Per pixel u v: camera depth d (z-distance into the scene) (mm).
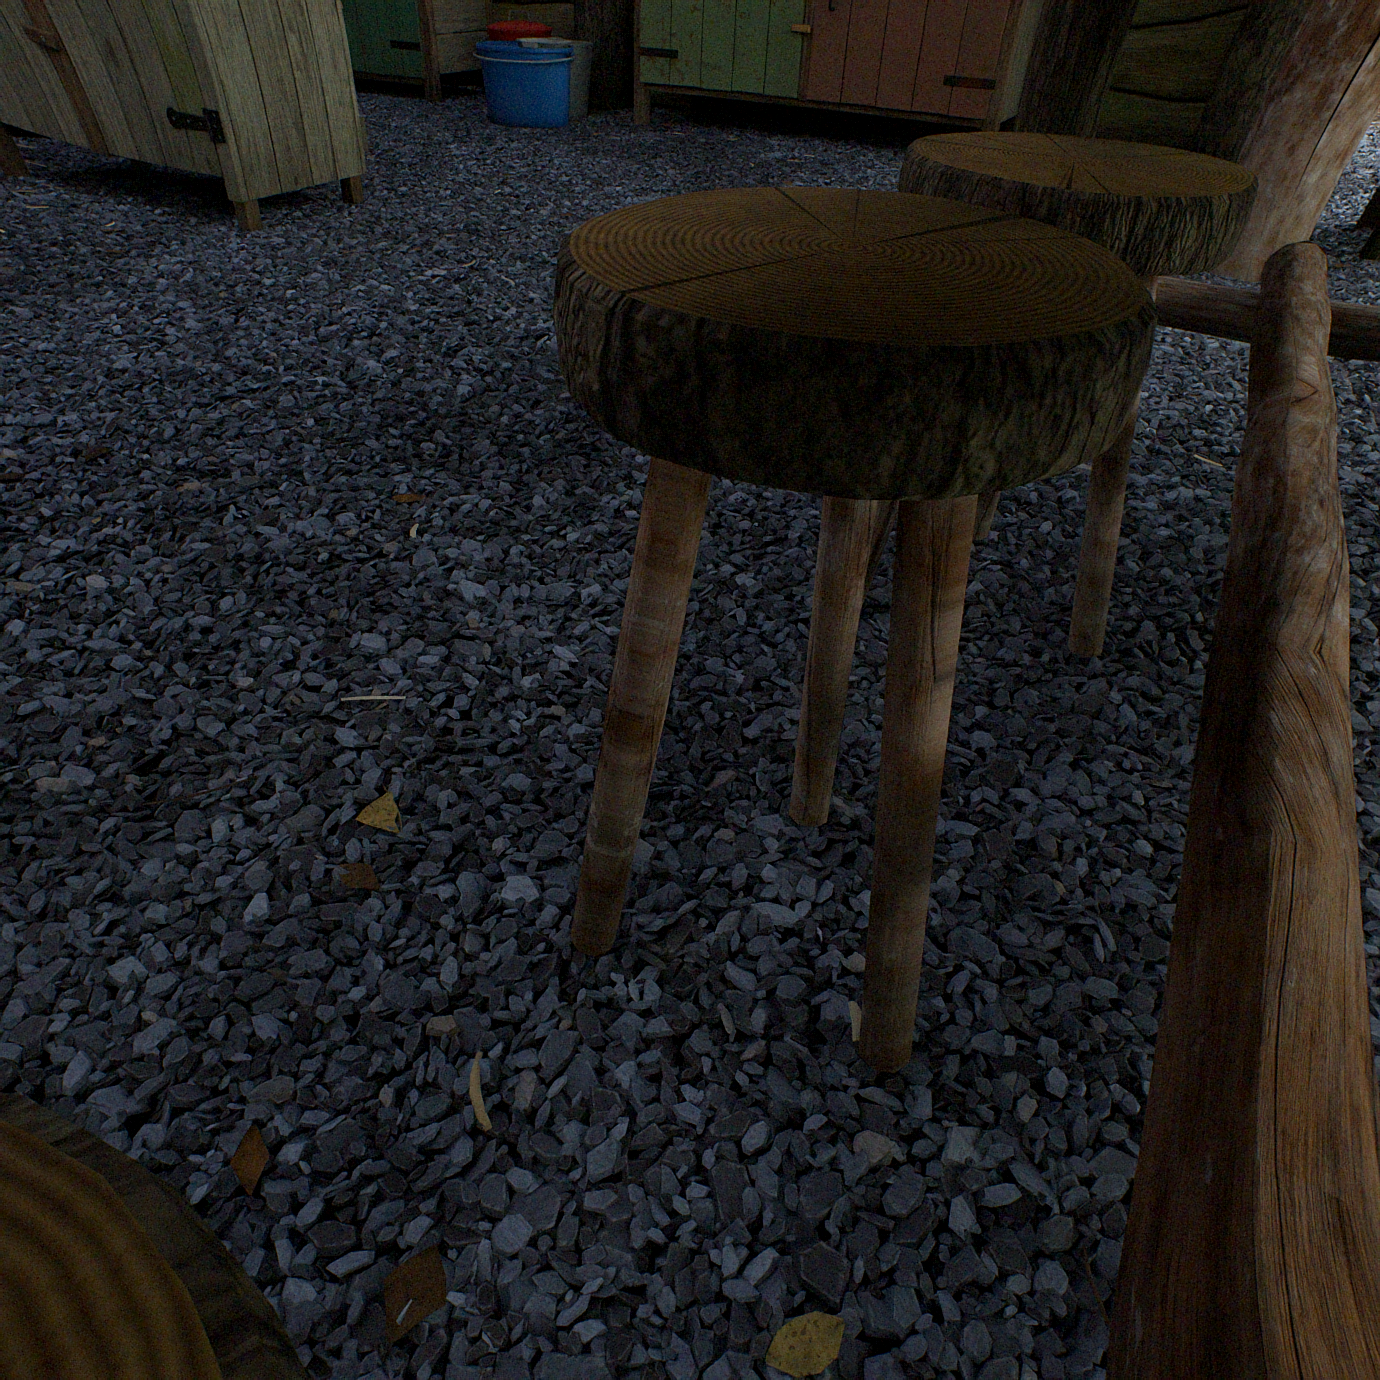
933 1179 562
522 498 1217
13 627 960
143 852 738
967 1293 520
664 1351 488
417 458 1350
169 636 970
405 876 741
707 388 332
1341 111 2013
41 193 2428
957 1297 532
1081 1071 619
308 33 2172
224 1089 612
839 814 794
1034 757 866
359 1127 572
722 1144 580
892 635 455
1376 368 1785
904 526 423
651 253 389
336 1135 570
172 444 1313
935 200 494
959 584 432
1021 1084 612
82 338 1635
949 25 3018
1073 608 977
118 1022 625
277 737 860
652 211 449
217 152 2114
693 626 1016
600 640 979
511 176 2792
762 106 3853
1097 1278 525
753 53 3330
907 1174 567
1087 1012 658
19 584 1024
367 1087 597
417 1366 479
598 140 3357
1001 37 2973
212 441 1311
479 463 1291
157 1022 621
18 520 1142
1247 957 305
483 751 838
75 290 1822
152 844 744
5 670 908
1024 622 1032
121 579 1038
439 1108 586
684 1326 501
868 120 3700
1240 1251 236
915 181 783
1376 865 780
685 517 465
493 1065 605
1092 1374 490
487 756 832
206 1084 591
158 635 985
